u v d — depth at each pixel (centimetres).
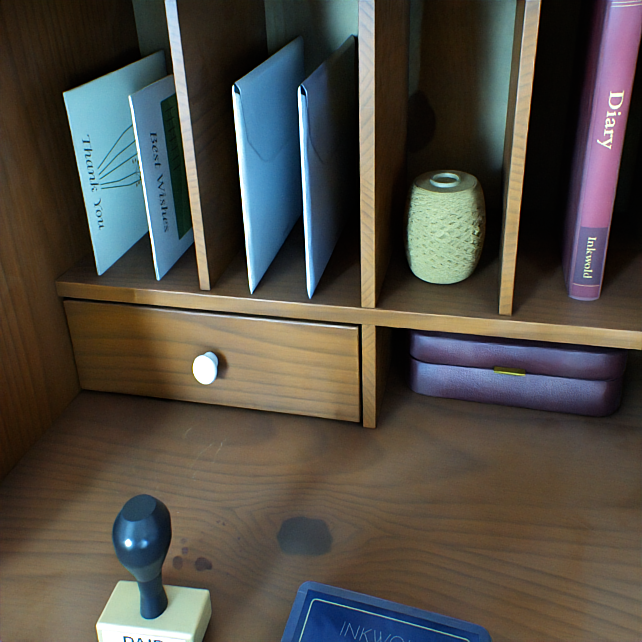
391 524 39.9
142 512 31.4
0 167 43.3
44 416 48.8
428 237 43.9
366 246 42.0
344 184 53.0
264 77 45.4
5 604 37.1
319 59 55.3
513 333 41.7
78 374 51.9
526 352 46.5
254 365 47.6
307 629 32.3
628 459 43.7
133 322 48.8
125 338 49.5
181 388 50.0
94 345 50.4
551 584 36.2
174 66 41.2
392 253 50.2
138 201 54.2
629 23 36.8
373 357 44.9
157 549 31.3
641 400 48.6
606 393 46.4
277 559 38.2
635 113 51.3
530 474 42.9
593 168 40.0
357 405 46.7
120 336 49.5
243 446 46.3
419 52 53.2
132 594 34.6
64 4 48.8
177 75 41.3
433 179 44.9
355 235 53.3
